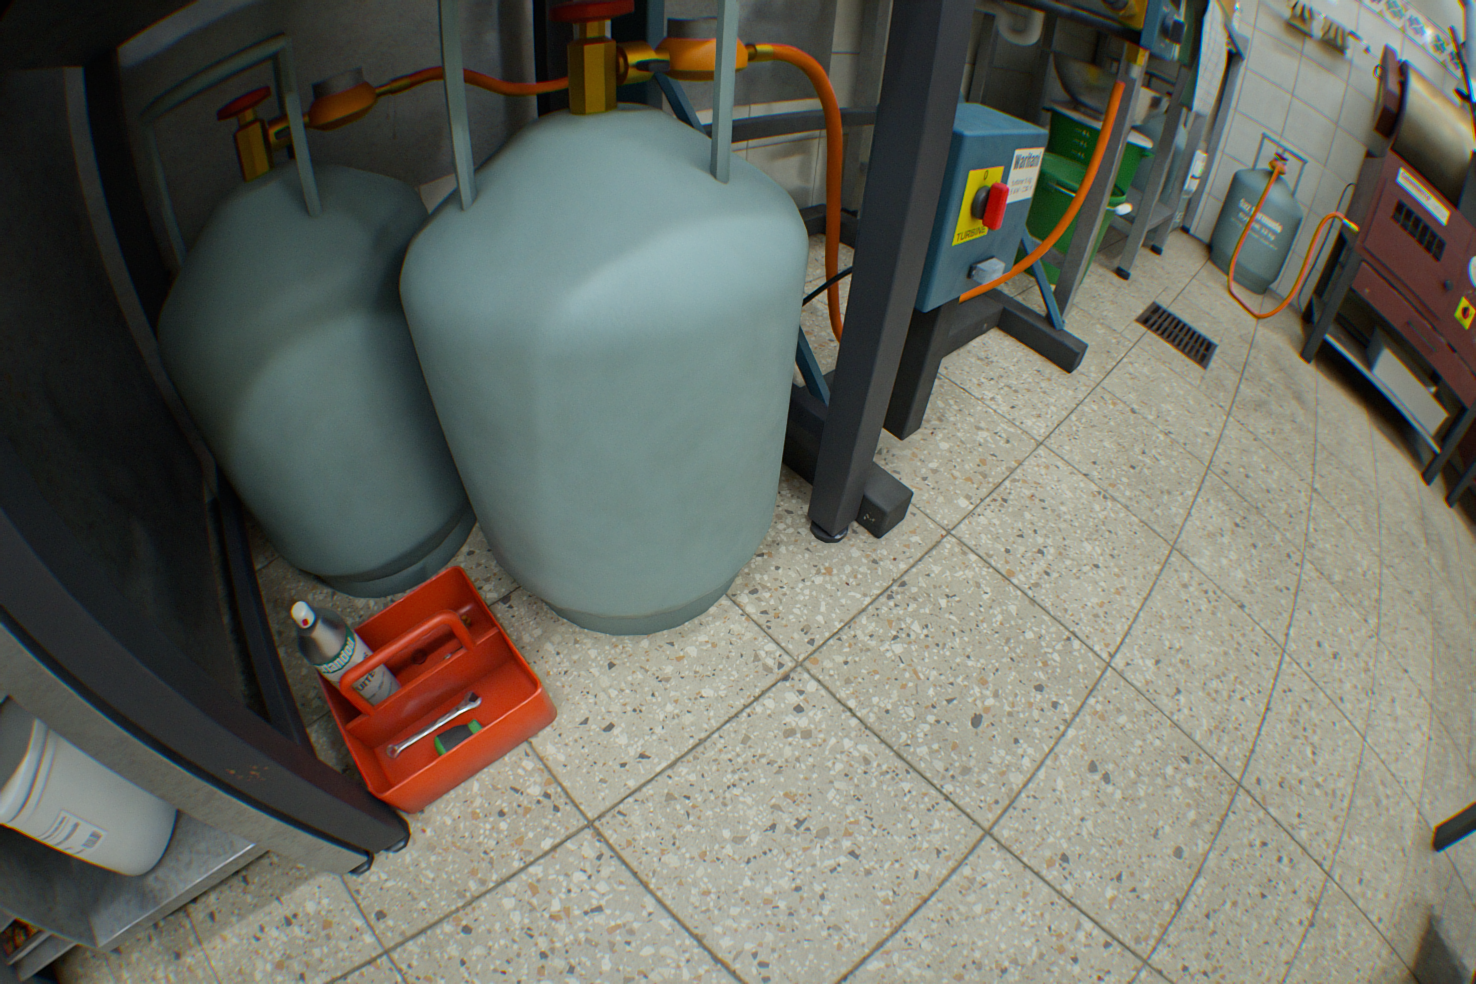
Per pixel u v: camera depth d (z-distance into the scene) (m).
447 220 0.325
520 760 0.512
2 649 0.087
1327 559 0.723
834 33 0.924
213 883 0.270
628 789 0.505
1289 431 0.953
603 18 0.267
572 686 0.566
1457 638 0.592
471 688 0.548
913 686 0.586
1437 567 0.727
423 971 0.361
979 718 0.564
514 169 0.310
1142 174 1.390
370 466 0.464
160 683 0.181
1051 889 0.443
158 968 0.240
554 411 0.346
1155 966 0.369
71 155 0.195
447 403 0.375
